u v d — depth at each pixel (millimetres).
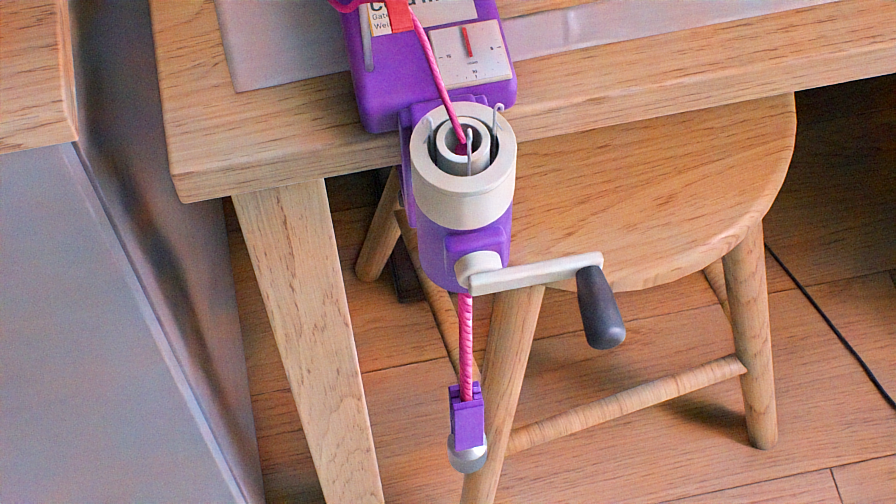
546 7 647
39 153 589
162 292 813
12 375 769
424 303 1396
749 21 641
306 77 630
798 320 1379
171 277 869
